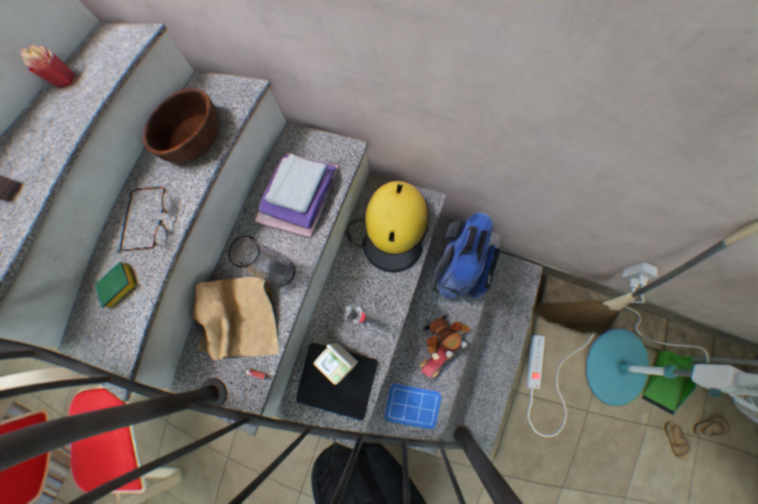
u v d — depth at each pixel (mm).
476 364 1214
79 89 524
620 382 1285
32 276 473
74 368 452
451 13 443
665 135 482
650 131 493
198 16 569
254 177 830
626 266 1069
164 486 1087
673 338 1360
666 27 315
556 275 1426
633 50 368
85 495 233
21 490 767
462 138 759
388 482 1249
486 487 698
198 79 725
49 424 280
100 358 552
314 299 895
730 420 1228
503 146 731
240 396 701
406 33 512
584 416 1299
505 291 1281
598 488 1203
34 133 500
